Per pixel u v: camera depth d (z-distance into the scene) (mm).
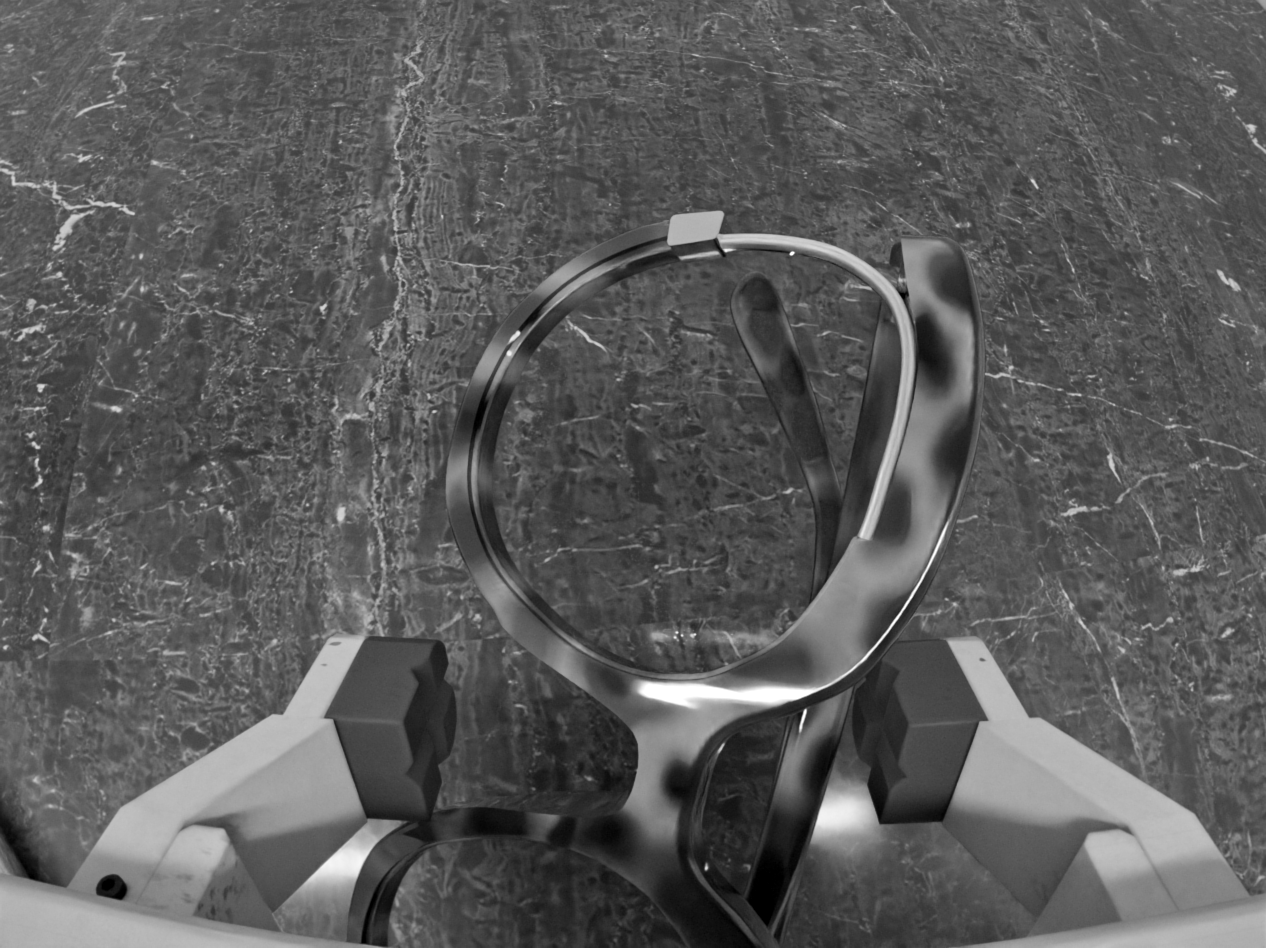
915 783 77
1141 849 54
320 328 241
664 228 95
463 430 94
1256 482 238
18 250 251
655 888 73
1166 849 53
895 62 312
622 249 95
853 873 185
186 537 211
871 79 305
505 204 265
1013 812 69
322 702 76
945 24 329
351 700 77
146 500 215
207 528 213
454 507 91
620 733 197
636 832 74
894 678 82
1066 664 210
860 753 90
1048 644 212
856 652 70
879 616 70
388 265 252
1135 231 282
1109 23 349
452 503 91
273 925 62
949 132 295
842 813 191
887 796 78
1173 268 276
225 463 221
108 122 280
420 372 237
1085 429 242
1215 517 232
